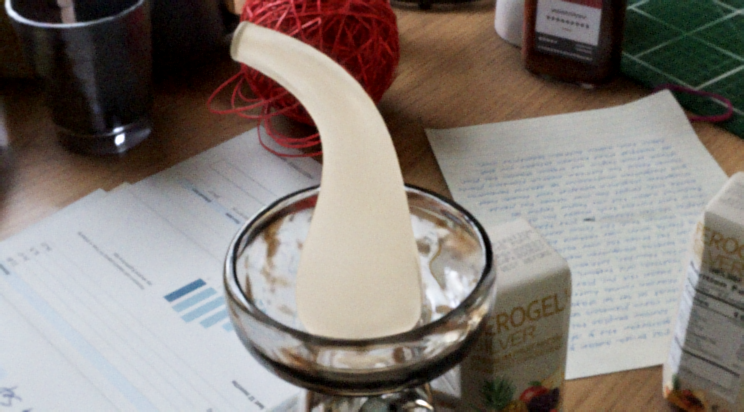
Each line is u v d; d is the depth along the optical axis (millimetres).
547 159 641
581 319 534
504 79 716
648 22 763
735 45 734
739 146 647
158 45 701
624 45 739
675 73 708
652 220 593
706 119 661
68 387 504
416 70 728
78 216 610
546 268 408
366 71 635
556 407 444
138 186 632
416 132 670
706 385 465
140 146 668
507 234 424
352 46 627
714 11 772
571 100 692
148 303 550
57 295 556
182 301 551
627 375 505
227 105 701
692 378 468
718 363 456
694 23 760
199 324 537
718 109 673
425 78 720
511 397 428
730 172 626
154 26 693
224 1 718
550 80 712
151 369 512
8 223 611
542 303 407
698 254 439
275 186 629
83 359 518
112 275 568
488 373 416
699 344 457
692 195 608
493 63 732
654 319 532
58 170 650
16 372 513
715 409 470
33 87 727
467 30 769
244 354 520
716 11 772
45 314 544
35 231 599
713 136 656
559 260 410
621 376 505
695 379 467
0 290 560
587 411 489
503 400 426
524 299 404
